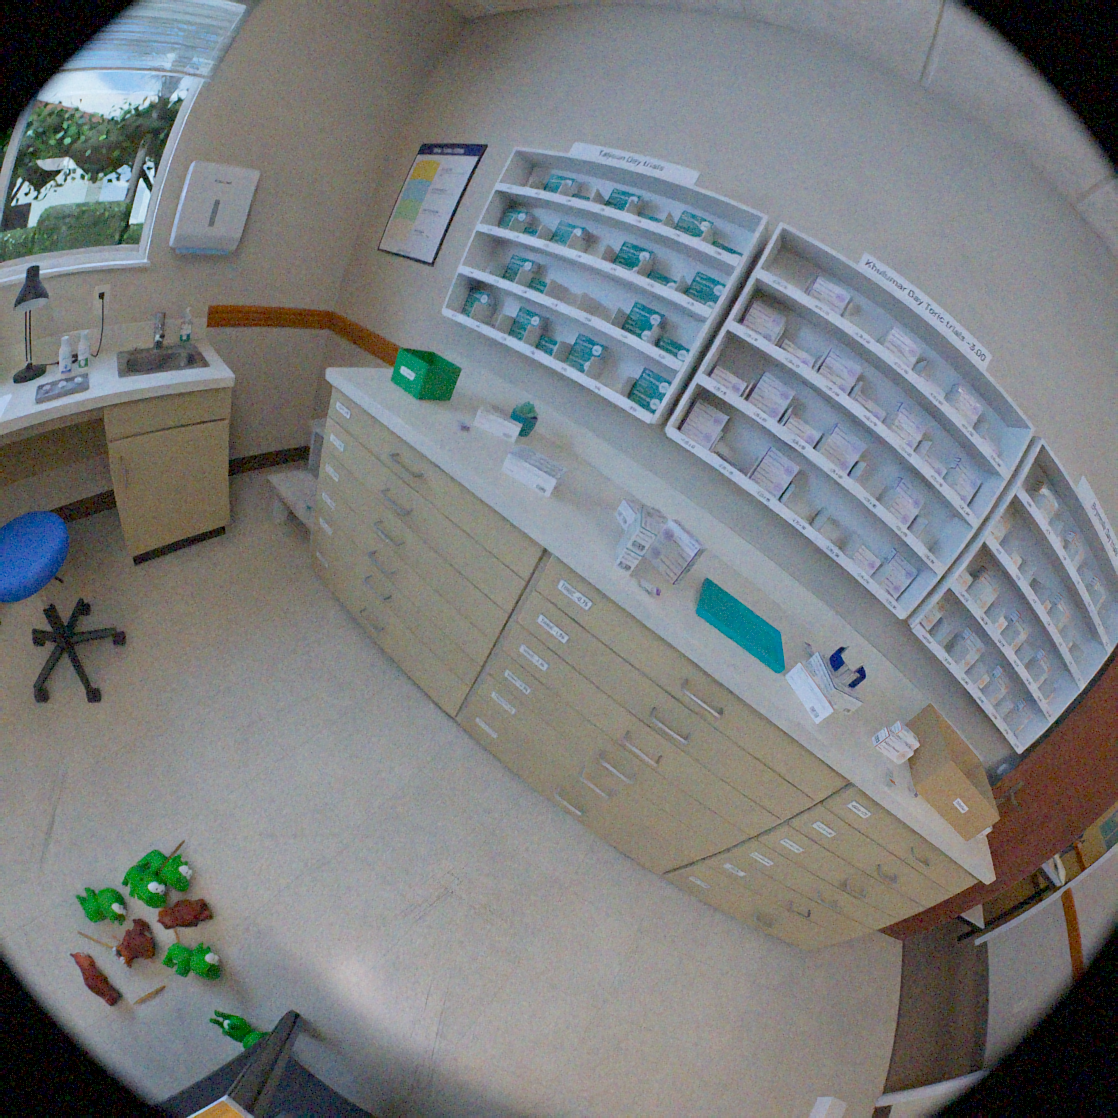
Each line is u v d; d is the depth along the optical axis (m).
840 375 0.729
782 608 1.003
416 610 1.073
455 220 1.138
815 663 0.760
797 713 0.623
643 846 0.937
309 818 0.797
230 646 1.049
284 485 1.442
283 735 0.942
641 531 0.702
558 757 0.974
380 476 0.984
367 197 1.264
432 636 1.073
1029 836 0.441
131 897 0.303
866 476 0.801
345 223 1.289
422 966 0.600
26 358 0.367
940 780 0.517
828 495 0.870
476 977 0.621
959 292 0.497
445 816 0.994
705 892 0.884
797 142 0.557
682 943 0.844
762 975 0.742
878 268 0.539
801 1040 0.458
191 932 0.364
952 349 0.516
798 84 0.443
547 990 0.637
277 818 0.747
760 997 0.659
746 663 0.687
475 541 0.880
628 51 0.600
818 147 0.534
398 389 1.034
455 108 0.942
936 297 0.545
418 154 1.085
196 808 0.626
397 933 0.652
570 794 1.006
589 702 0.857
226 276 1.017
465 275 1.095
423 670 1.156
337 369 0.977
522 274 0.999
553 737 0.956
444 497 0.886
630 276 0.837
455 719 1.289
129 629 0.833
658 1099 0.325
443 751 1.170
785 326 0.794
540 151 0.797
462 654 1.028
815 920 0.706
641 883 1.014
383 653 1.365
